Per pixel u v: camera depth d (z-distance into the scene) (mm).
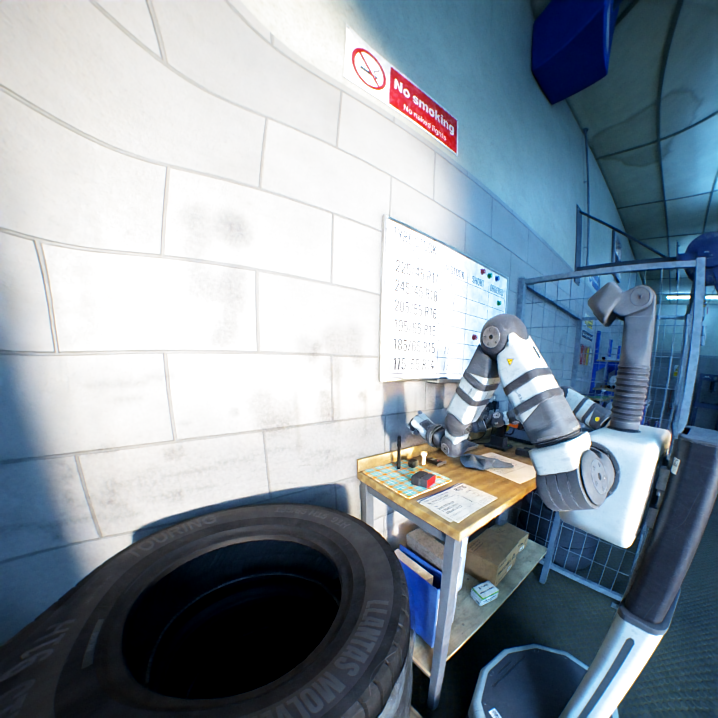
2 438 373
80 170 380
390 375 1024
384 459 1076
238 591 622
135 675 331
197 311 591
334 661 311
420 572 976
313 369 827
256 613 726
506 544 1382
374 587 443
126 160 416
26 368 381
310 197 710
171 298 547
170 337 562
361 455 1012
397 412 1097
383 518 1150
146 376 542
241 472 730
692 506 376
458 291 1202
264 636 681
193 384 615
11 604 407
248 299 665
